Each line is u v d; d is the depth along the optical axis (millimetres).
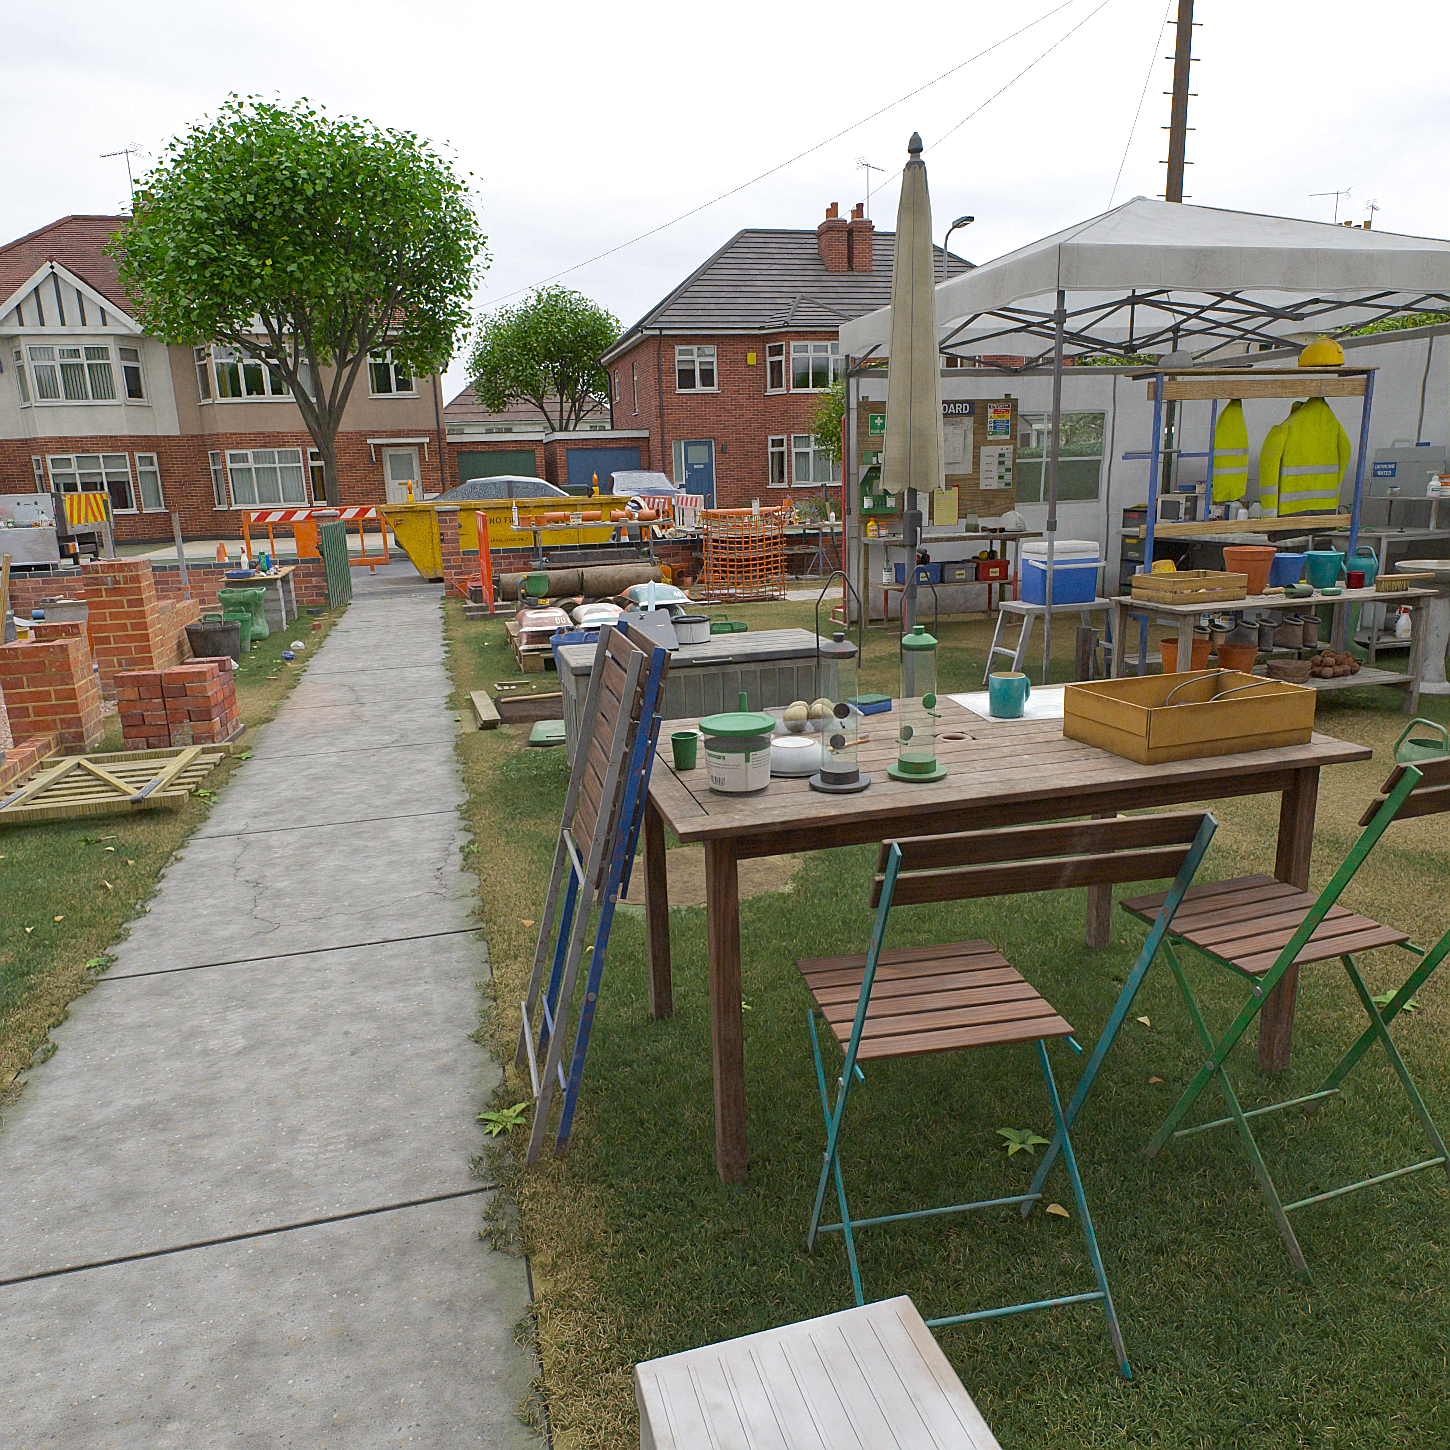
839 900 3250
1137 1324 1619
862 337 7695
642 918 3178
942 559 8821
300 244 17982
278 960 2987
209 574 11540
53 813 4154
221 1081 2386
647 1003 2654
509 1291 1740
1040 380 8671
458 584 11949
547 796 4426
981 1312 1542
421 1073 2390
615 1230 1859
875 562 8639
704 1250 1805
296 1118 2237
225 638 7979
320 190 17293
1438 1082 2229
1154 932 1382
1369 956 2763
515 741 5370
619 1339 1638
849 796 1887
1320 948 1815
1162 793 2046
